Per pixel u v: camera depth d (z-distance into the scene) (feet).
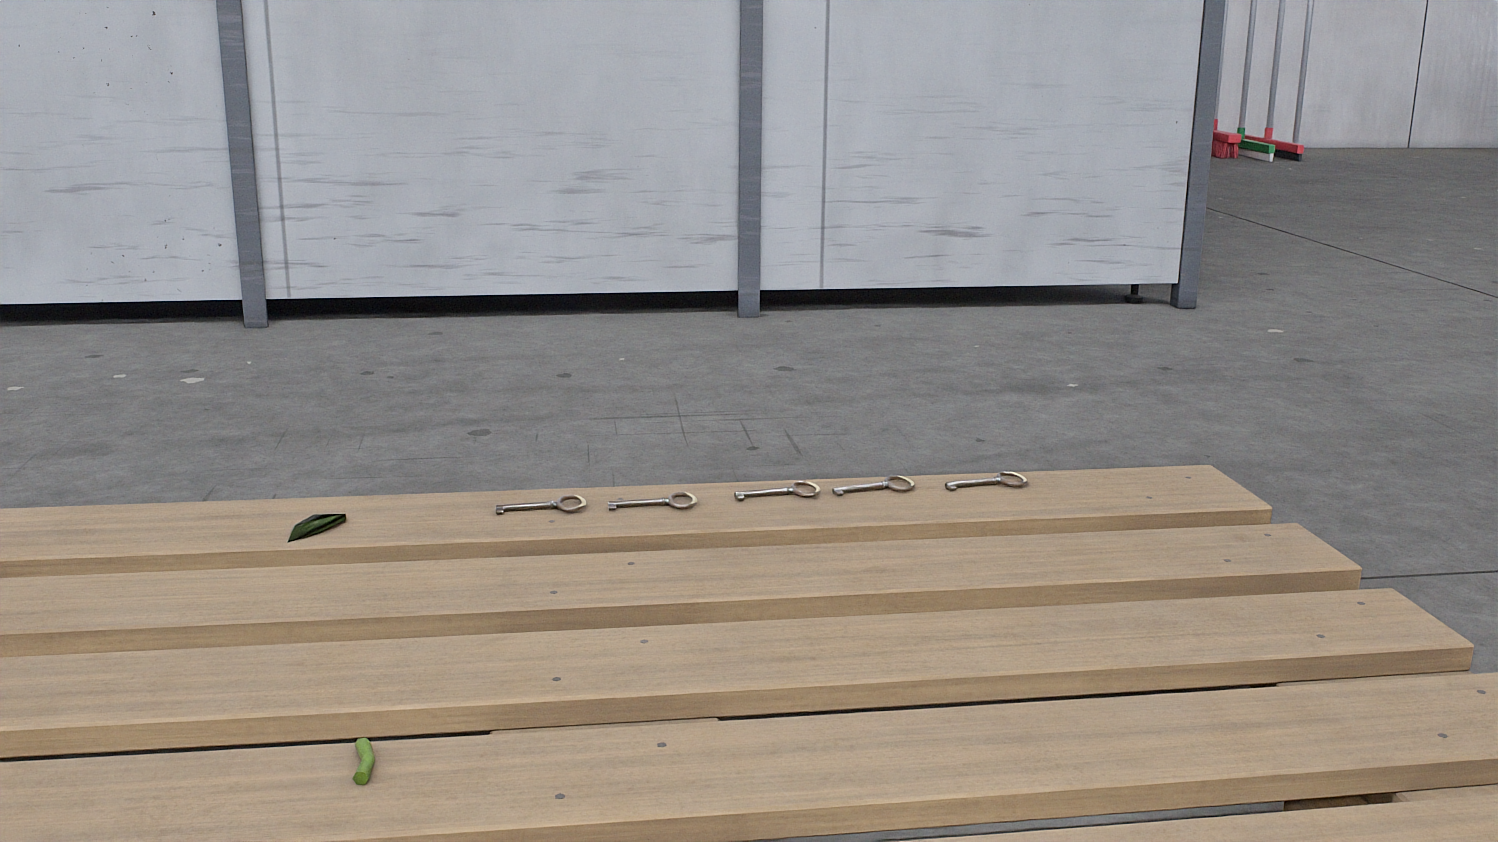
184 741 2.838
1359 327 8.806
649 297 9.456
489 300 9.306
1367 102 20.609
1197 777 2.656
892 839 3.319
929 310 9.148
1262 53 20.177
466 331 8.419
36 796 2.540
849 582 3.534
